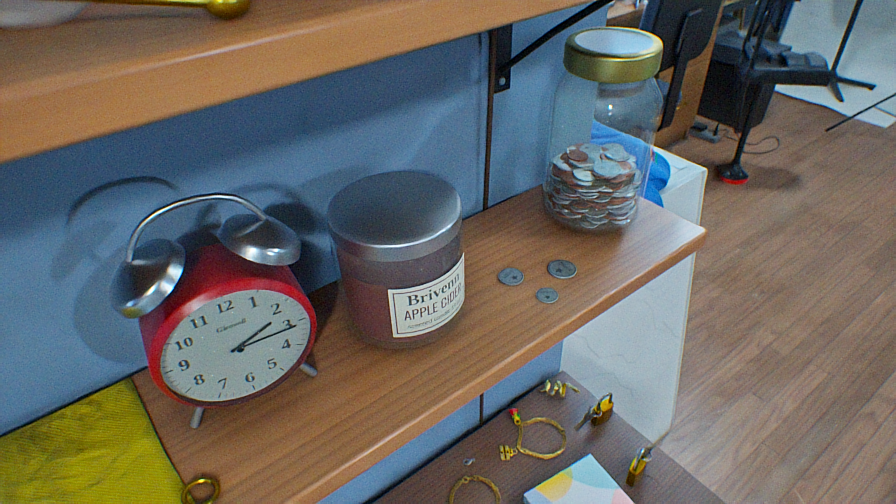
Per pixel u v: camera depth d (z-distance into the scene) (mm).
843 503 1419
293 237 343
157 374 323
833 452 1528
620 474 710
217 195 312
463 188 554
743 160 2757
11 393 378
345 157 453
